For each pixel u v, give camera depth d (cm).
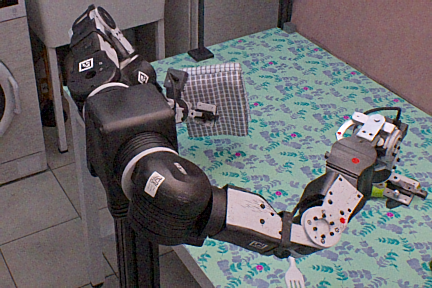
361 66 195.2
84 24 136.7
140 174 93.5
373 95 185.1
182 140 172.3
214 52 210.5
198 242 95.5
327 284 130.5
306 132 172.4
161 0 285.5
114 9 277.3
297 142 169.0
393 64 183.9
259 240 94.8
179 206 90.4
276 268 134.5
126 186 99.0
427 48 171.0
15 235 259.4
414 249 137.1
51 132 316.4
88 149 112.1
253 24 303.4
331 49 205.3
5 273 243.3
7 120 264.7
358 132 107.0
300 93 188.0
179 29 305.9
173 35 313.2
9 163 280.6
